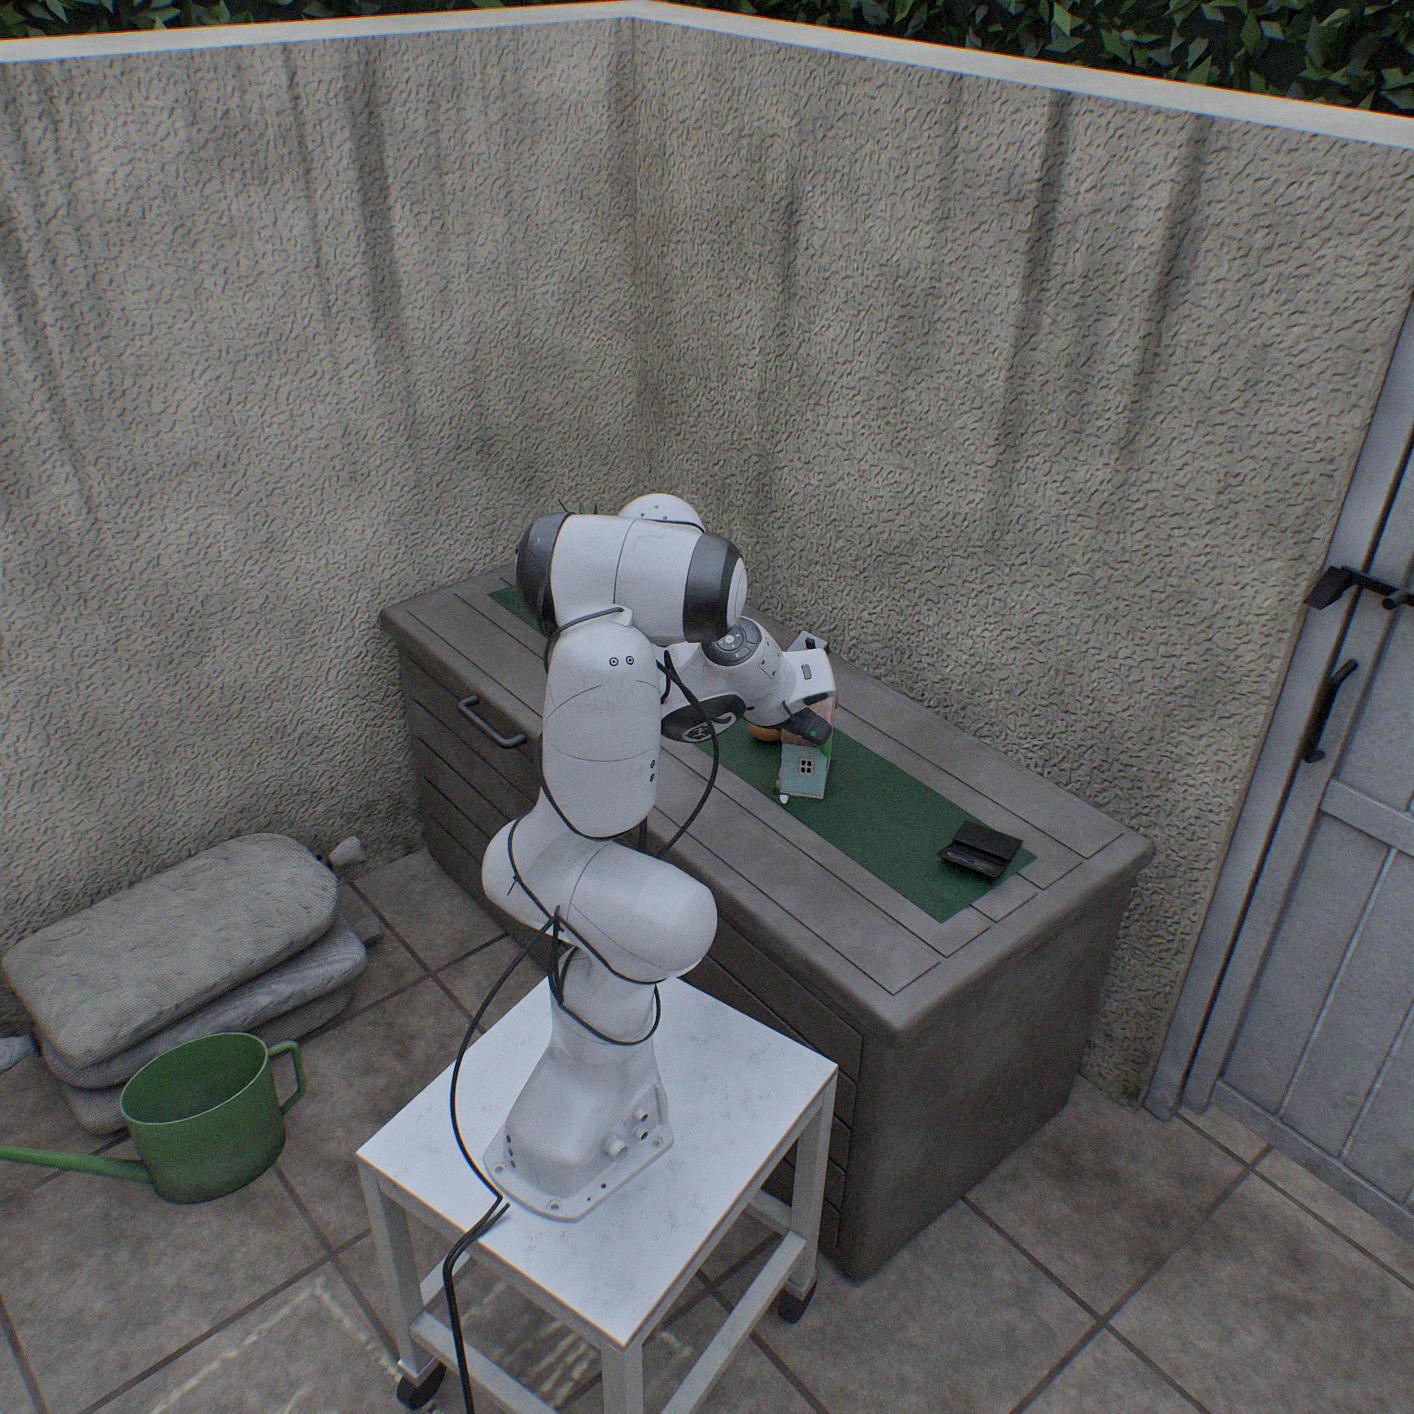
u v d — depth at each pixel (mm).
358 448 2120
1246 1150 2061
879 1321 1810
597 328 2332
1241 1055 1941
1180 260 1517
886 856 1732
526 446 2346
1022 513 1838
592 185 2189
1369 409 1424
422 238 2028
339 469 2114
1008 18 3835
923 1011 1513
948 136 1705
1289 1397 1732
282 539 2103
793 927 1621
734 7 4352
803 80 1863
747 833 1768
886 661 2181
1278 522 1540
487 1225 1331
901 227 1821
